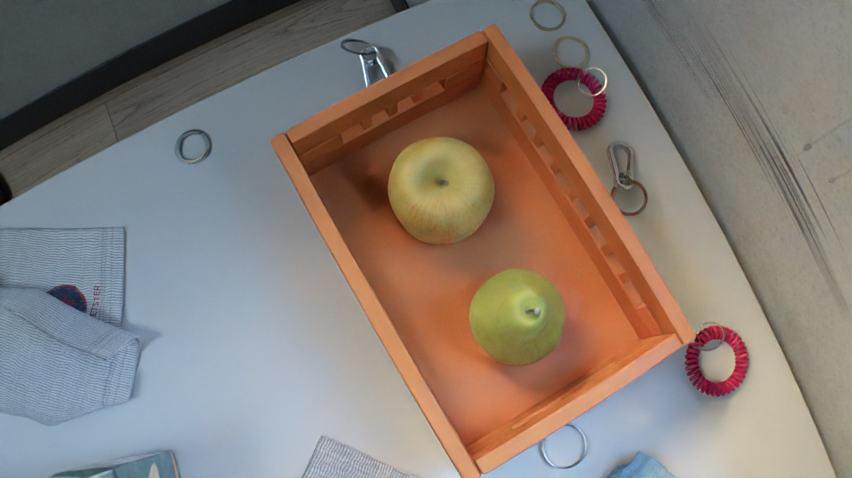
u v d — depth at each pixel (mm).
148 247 506
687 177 531
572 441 484
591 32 557
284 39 1341
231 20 1305
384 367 492
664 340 418
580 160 441
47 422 458
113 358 477
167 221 511
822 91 365
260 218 513
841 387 467
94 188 515
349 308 501
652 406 491
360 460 472
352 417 483
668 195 527
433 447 480
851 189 376
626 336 492
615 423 487
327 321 498
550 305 420
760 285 535
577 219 487
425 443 481
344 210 506
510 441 402
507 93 503
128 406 479
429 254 501
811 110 383
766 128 439
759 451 484
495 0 560
